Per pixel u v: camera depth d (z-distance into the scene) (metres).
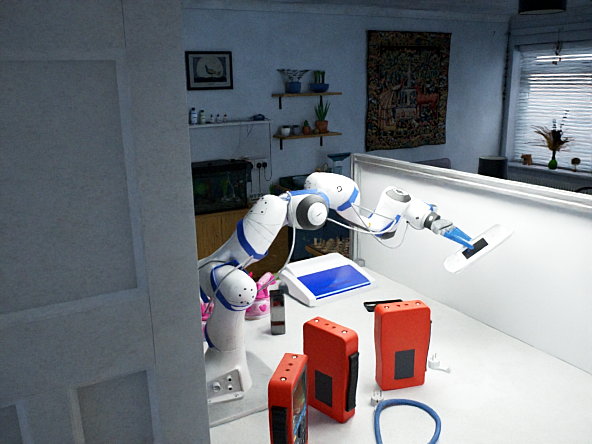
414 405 1.480
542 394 1.516
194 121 4.631
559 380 1.583
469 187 1.939
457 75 6.149
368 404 1.494
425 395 1.529
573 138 6.032
